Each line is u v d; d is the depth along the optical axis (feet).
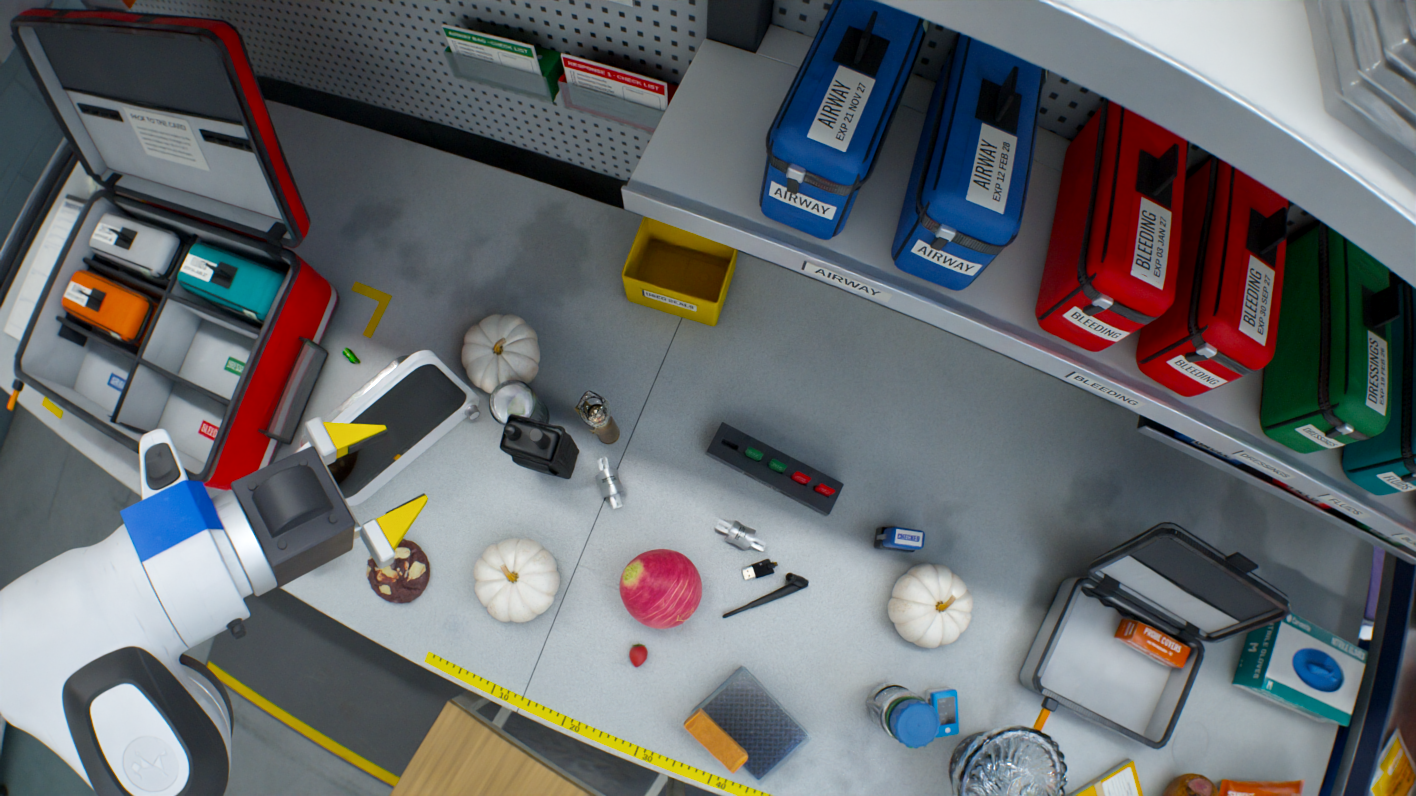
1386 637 2.681
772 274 3.245
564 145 3.222
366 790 5.217
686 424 3.066
